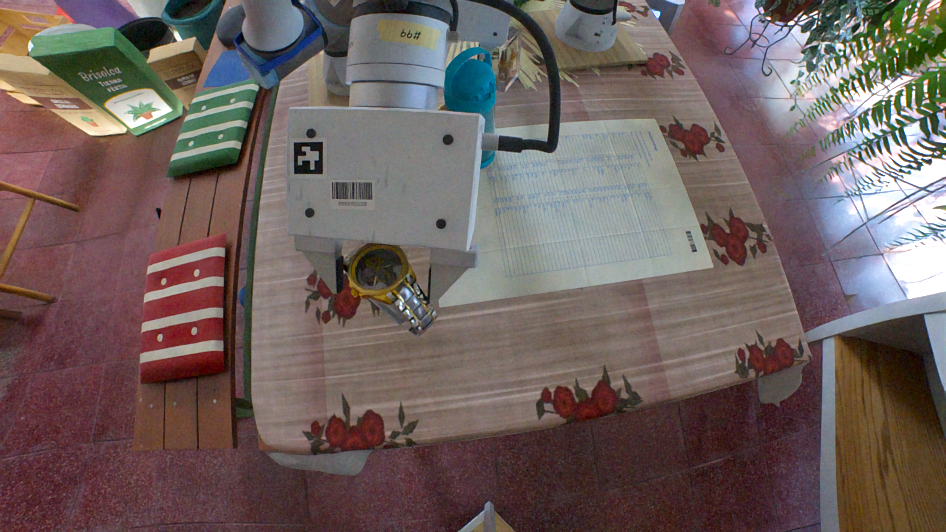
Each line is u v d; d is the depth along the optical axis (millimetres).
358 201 243
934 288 1357
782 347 540
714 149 668
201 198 1021
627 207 627
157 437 798
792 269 1396
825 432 1000
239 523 1124
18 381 1289
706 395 1249
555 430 1231
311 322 573
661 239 608
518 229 616
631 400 524
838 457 929
